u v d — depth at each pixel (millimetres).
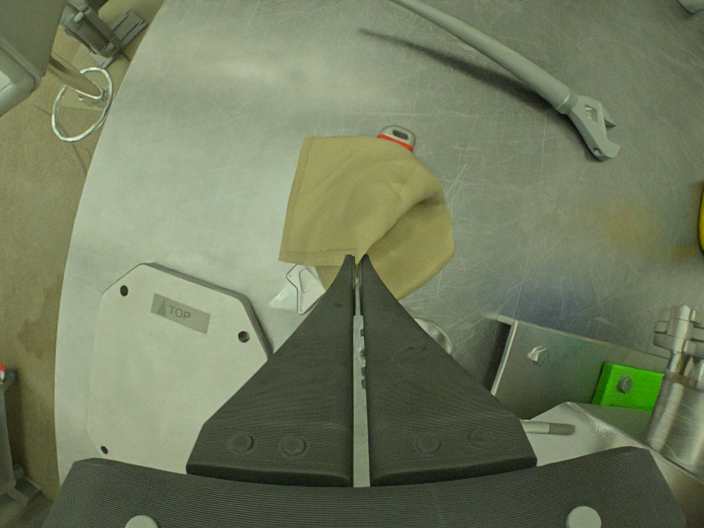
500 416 64
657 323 113
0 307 1063
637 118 272
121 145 243
